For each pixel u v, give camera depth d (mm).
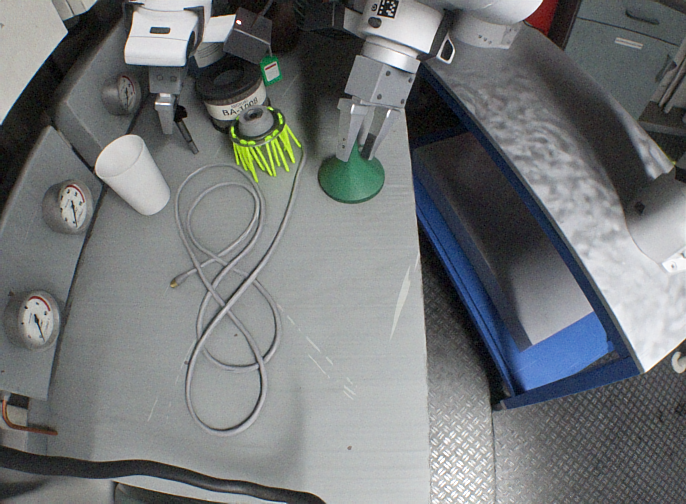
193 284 441
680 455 1004
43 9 201
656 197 505
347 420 365
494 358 1071
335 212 474
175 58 313
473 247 1116
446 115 1777
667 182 476
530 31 855
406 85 398
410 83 402
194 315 423
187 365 397
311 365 392
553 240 617
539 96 729
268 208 483
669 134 1714
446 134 1429
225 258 454
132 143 441
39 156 329
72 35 375
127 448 355
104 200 512
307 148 525
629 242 564
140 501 426
